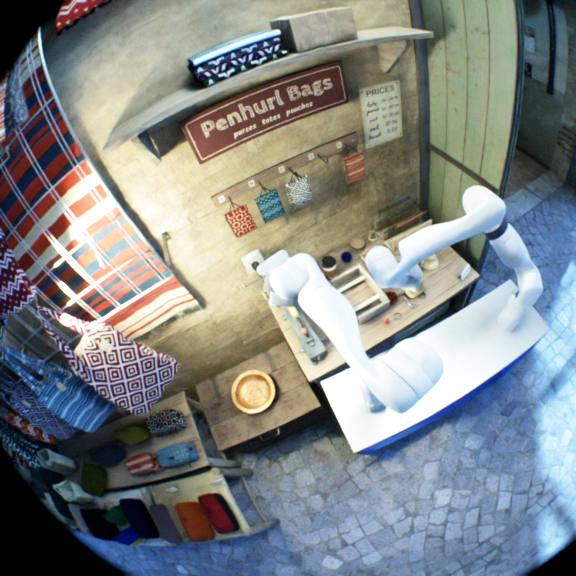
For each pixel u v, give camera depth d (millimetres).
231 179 997
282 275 608
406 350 422
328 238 1427
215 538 930
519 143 2981
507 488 1156
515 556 724
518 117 773
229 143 885
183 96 600
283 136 979
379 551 1085
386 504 1303
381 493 1357
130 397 903
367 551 1099
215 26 605
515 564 653
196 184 942
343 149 1133
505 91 716
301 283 617
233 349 1675
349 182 1163
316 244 1420
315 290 558
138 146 622
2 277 407
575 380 1434
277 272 615
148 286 1084
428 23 791
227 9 578
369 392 782
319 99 918
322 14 573
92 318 1011
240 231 1071
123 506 876
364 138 1141
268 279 815
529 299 888
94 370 749
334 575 990
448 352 1102
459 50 769
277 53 610
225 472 1244
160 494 1101
